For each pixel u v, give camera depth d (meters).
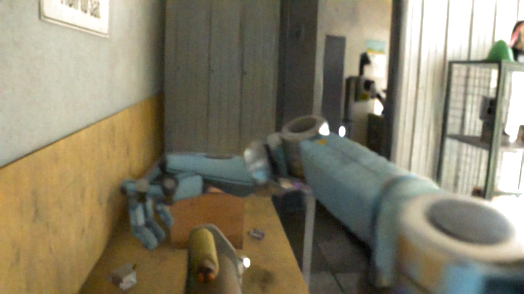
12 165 0.558
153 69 1.945
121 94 1.295
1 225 0.526
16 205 0.572
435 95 2.612
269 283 0.971
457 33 2.559
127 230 1.215
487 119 2.336
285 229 2.288
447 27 2.530
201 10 2.311
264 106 2.462
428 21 2.515
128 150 1.391
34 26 0.631
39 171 0.656
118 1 1.196
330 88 4.727
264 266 1.057
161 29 2.161
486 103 2.280
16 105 0.582
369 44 5.110
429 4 2.497
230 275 0.772
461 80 2.621
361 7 5.013
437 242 0.197
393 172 0.325
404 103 2.589
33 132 0.646
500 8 2.573
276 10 2.353
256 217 1.414
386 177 0.321
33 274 0.630
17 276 0.572
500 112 2.058
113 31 1.157
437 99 2.619
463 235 0.198
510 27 2.609
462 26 2.554
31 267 0.623
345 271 3.016
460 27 2.554
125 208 1.355
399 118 2.581
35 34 0.637
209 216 1.115
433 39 2.542
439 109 2.631
